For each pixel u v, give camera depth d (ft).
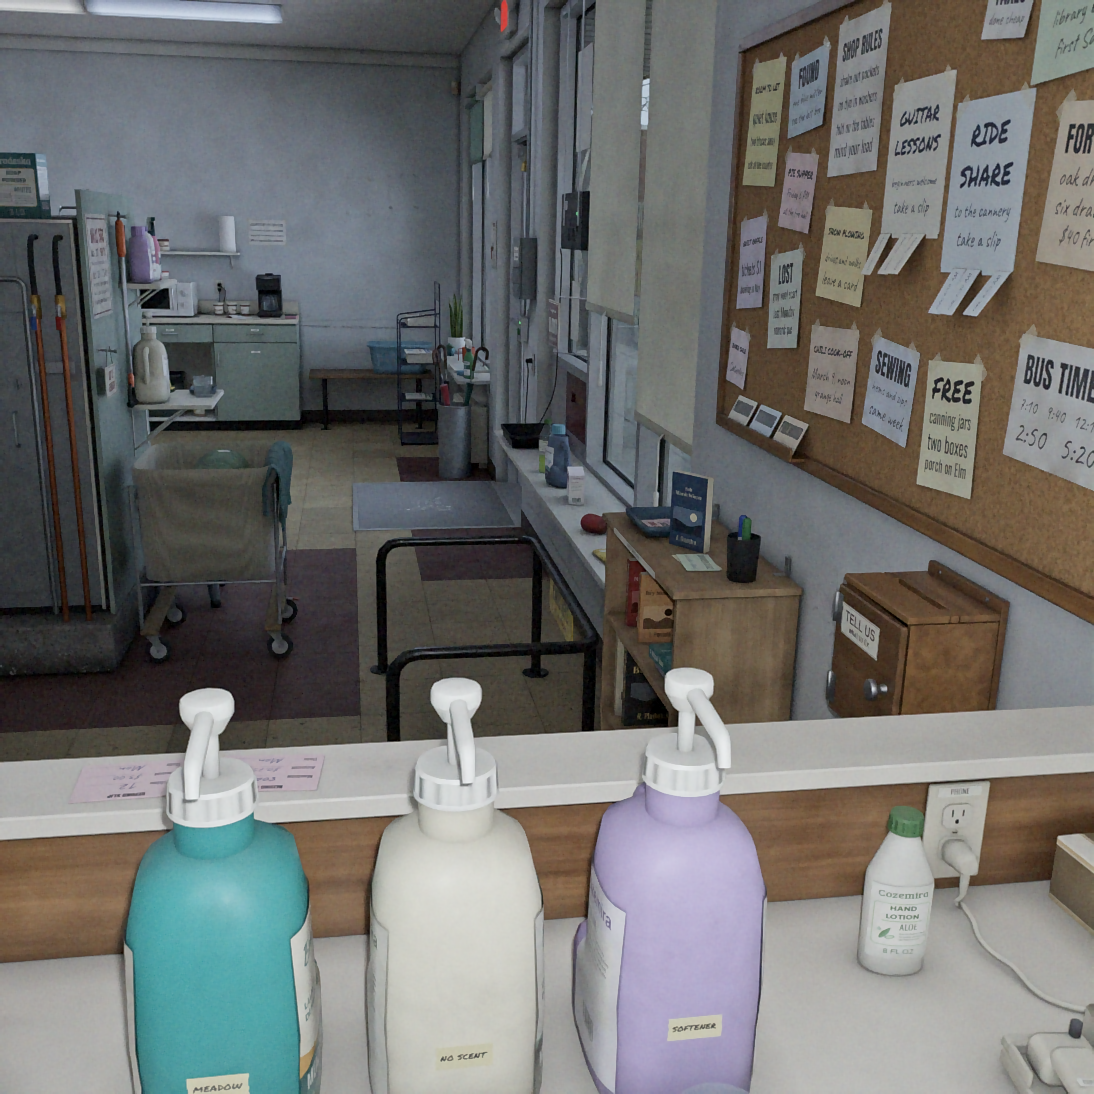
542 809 3.749
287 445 15.193
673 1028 2.883
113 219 14.454
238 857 2.702
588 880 3.849
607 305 14.350
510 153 22.920
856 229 6.781
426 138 30.432
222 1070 2.706
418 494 23.343
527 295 18.730
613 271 13.980
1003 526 5.329
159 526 13.554
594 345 15.842
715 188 9.508
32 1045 3.235
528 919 2.785
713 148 9.534
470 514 21.788
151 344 15.208
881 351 6.501
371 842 3.679
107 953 3.632
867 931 3.605
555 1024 3.364
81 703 12.914
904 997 3.515
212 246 30.282
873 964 3.616
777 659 7.965
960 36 5.594
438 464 26.446
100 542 13.857
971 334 5.562
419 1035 2.778
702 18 10.282
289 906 2.727
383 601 13.792
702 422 10.019
